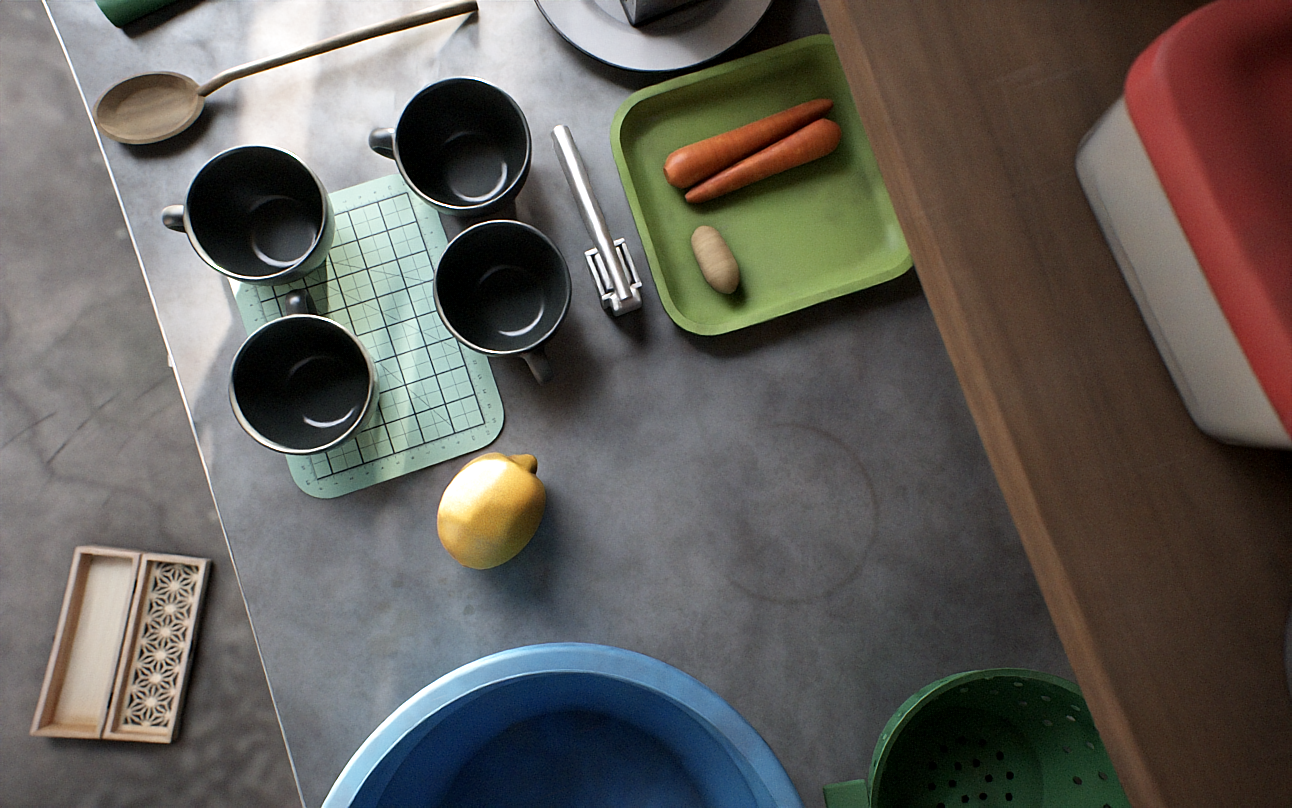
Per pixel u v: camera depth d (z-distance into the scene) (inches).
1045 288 12.17
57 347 61.34
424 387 27.64
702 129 28.51
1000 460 12.39
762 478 27.62
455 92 26.70
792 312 28.12
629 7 28.17
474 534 24.71
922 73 12.43
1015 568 27.46
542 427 27.69
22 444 60.72
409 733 22.27
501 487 24.81
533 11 28.93
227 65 28.64
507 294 27.84
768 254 28.16
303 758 26.71
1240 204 9.64
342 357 27.31
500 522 24.72
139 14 28.35
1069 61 12.46
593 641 27.10
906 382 27.95
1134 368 12.08
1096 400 12.03
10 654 59.48
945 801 26.38
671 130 28.50
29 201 62.23
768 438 27.74
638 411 27.77
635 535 27.41
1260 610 11.81
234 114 28.49
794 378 27.92
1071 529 11.87
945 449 27.77
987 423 12.39
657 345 27.97
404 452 27.45
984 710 26.63
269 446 24.91
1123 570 11.83
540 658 22.21
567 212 28.34
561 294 26.90
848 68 13.03
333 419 27.28
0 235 61.99
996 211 12.26
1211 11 9.82
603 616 27.17
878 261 28.02
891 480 27.66
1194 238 10.09
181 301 27.93
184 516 60.39
